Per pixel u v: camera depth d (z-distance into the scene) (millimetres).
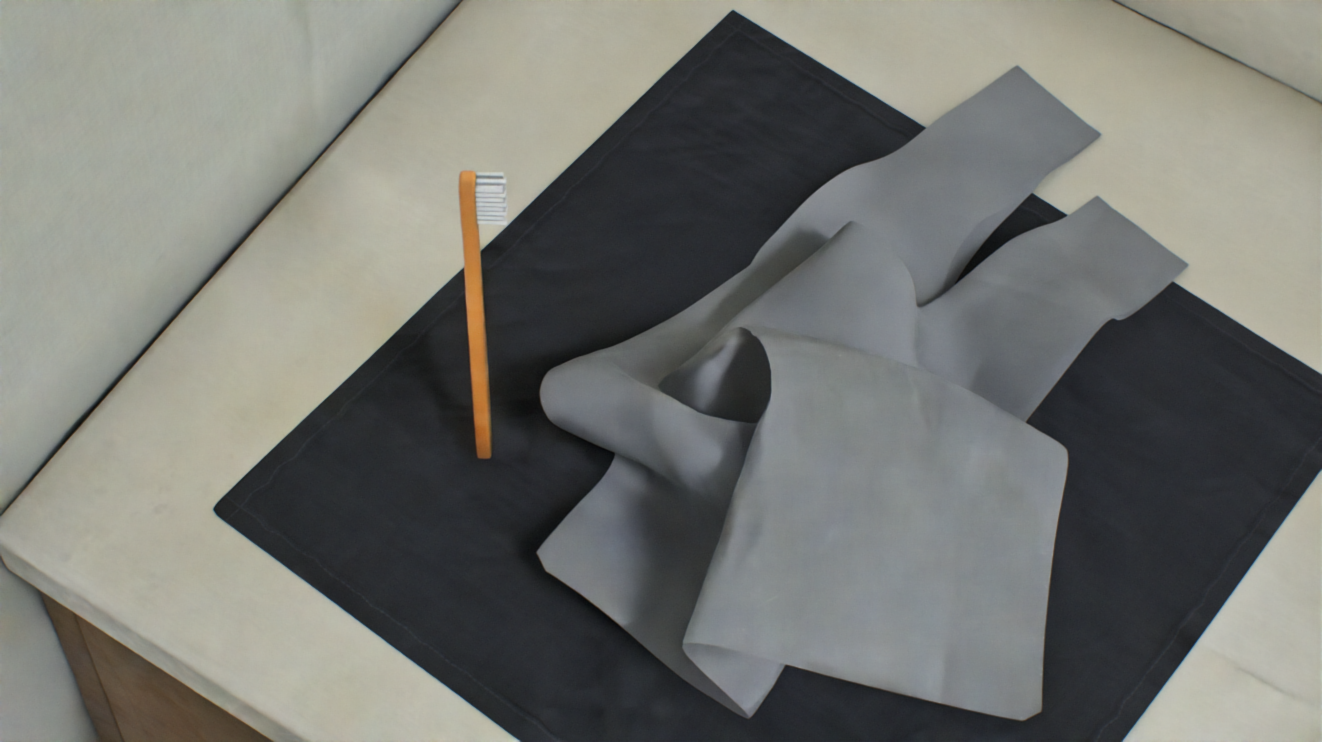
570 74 1146
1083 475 1032
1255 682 981
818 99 1139
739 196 1107
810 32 1163
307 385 1049
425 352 1058
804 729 965
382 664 977
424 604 992
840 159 1120
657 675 977
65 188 944
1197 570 1008
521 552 1006
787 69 1148
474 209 883
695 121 1130
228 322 1065
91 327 1014
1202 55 1162
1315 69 1131
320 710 965
